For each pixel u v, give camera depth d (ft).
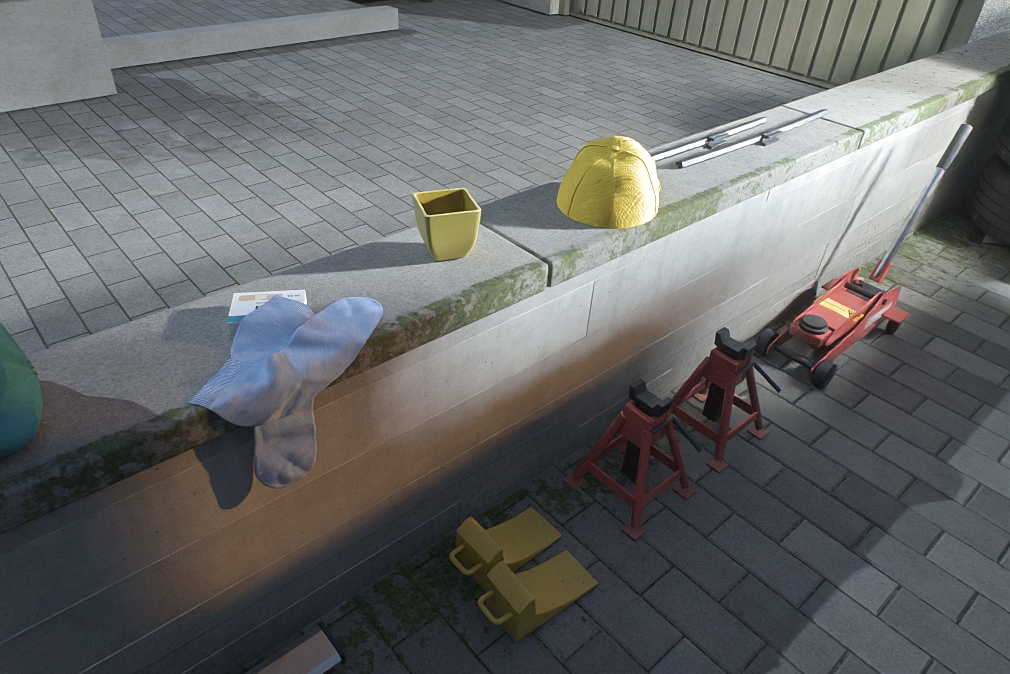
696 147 4.973
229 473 2.948
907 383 5.865
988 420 5.536
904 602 4.161
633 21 15.410
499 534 4.294
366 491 3.633
